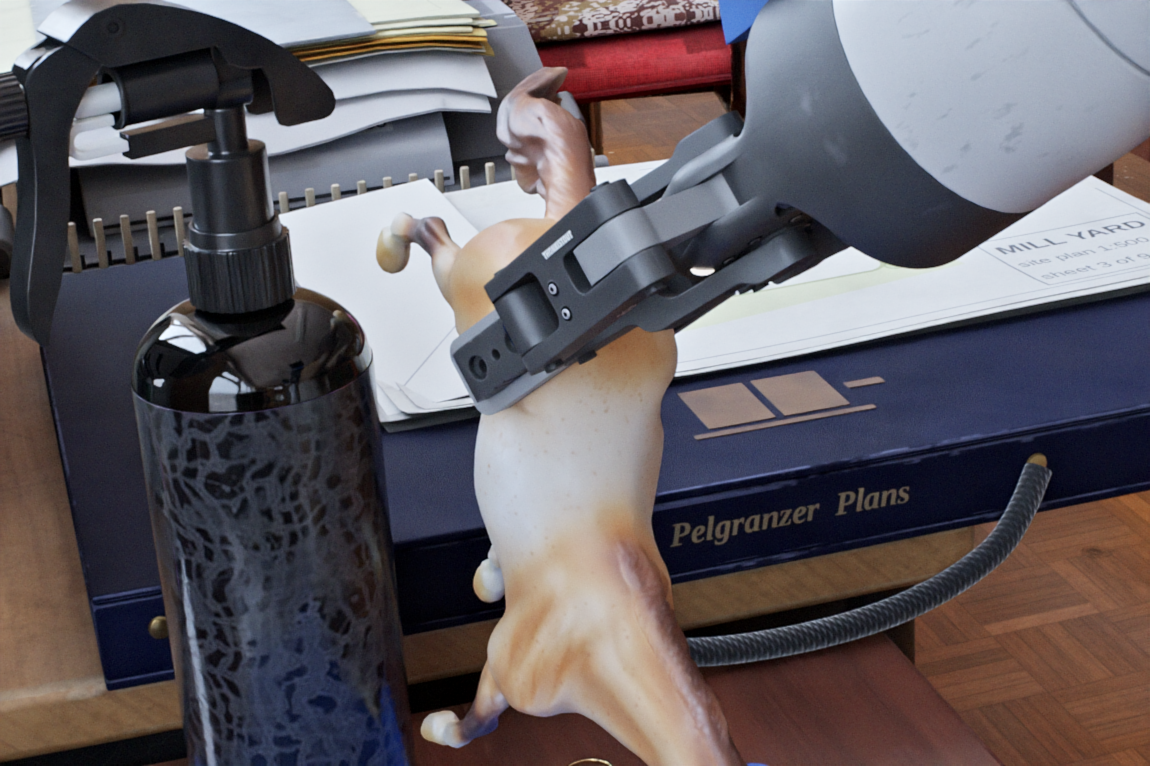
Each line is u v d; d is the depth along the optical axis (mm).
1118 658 2222
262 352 642
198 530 657
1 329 1176
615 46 2455
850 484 859
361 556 672
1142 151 3294
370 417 668
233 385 639
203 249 648
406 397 925
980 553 867
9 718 807
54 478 988
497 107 1355
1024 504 870
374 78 1295
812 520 860
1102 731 2097
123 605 794
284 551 657
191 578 666
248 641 667
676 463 863
